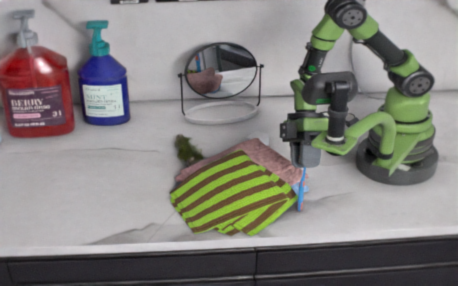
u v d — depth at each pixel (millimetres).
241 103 2164
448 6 2066
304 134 1657
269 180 1778
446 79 2221
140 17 2025
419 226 1750
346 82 1400
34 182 1888
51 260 1780
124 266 1779
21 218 1775
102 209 1804
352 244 1827
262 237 1724
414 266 1899
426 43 2138
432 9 2069
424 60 2174
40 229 1744
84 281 1849
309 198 1838
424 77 1738
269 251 1809
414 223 1759
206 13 2033
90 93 2025
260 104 2182
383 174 1708
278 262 1807
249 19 2054
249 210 1753
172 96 2192
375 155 1902
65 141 2033
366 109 2161
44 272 1775
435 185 1875
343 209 1803
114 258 1788
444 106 2176
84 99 2046
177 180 1879
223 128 2082
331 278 1858
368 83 2212
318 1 2033
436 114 2141
